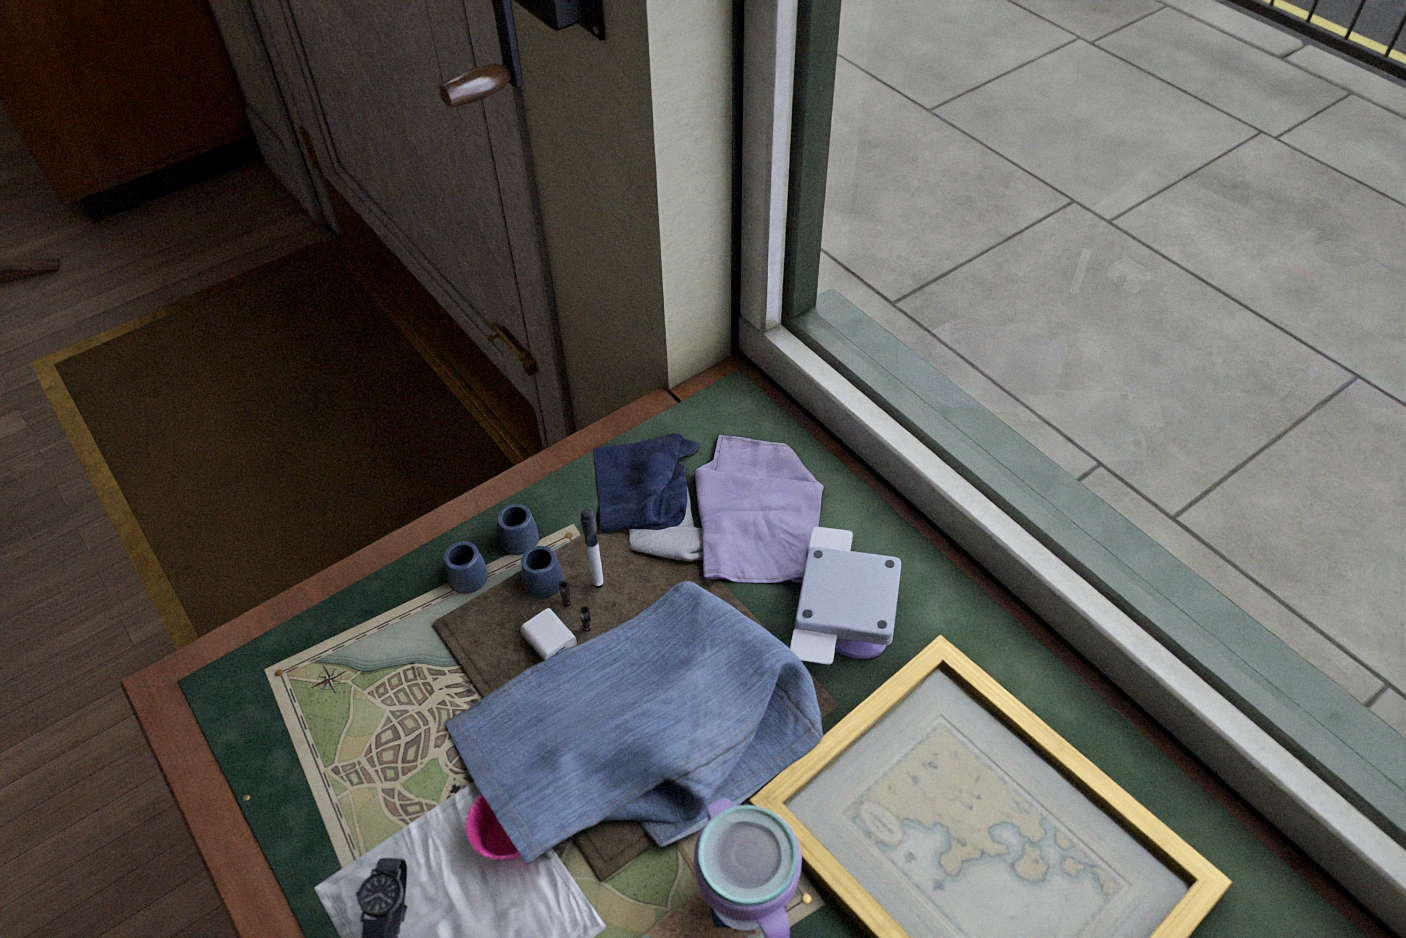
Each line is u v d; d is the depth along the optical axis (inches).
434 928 38.07
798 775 40.70
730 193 48.61
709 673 42.48
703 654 43.39
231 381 89.47
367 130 78.95
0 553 78.87
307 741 42.68
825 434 52.65
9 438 86.00
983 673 43.31
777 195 47.58
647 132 43.99
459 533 49.06
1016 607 46.26
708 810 37.40
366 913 36.52
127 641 74.02
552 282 61.06
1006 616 45.89
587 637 45.33
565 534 48.87
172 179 105.39
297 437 85.44
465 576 46.14
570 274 58.26
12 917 62.44
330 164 90.89
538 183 55.80
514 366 75.62
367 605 46.68
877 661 44.61
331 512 80.65
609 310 56.26
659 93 42.46
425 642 45.46
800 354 52.70
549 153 52.86
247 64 97.00
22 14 89.33
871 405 50.50
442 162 68.79
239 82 103.47
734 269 52.15
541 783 39.49
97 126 98.22
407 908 38.47
